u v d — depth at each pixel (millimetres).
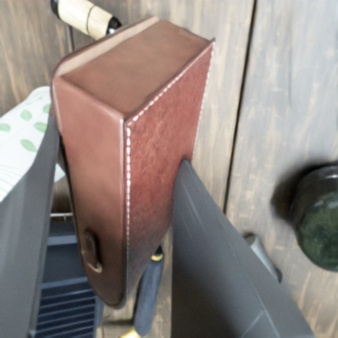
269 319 87
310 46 215
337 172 226
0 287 53
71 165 103
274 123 244
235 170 271
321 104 230
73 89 81
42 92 274
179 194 135
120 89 87
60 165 125
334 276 293
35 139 230
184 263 125
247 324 92
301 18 209
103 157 88
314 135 241
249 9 215
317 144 243
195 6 222
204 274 113
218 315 104
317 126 237
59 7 225
